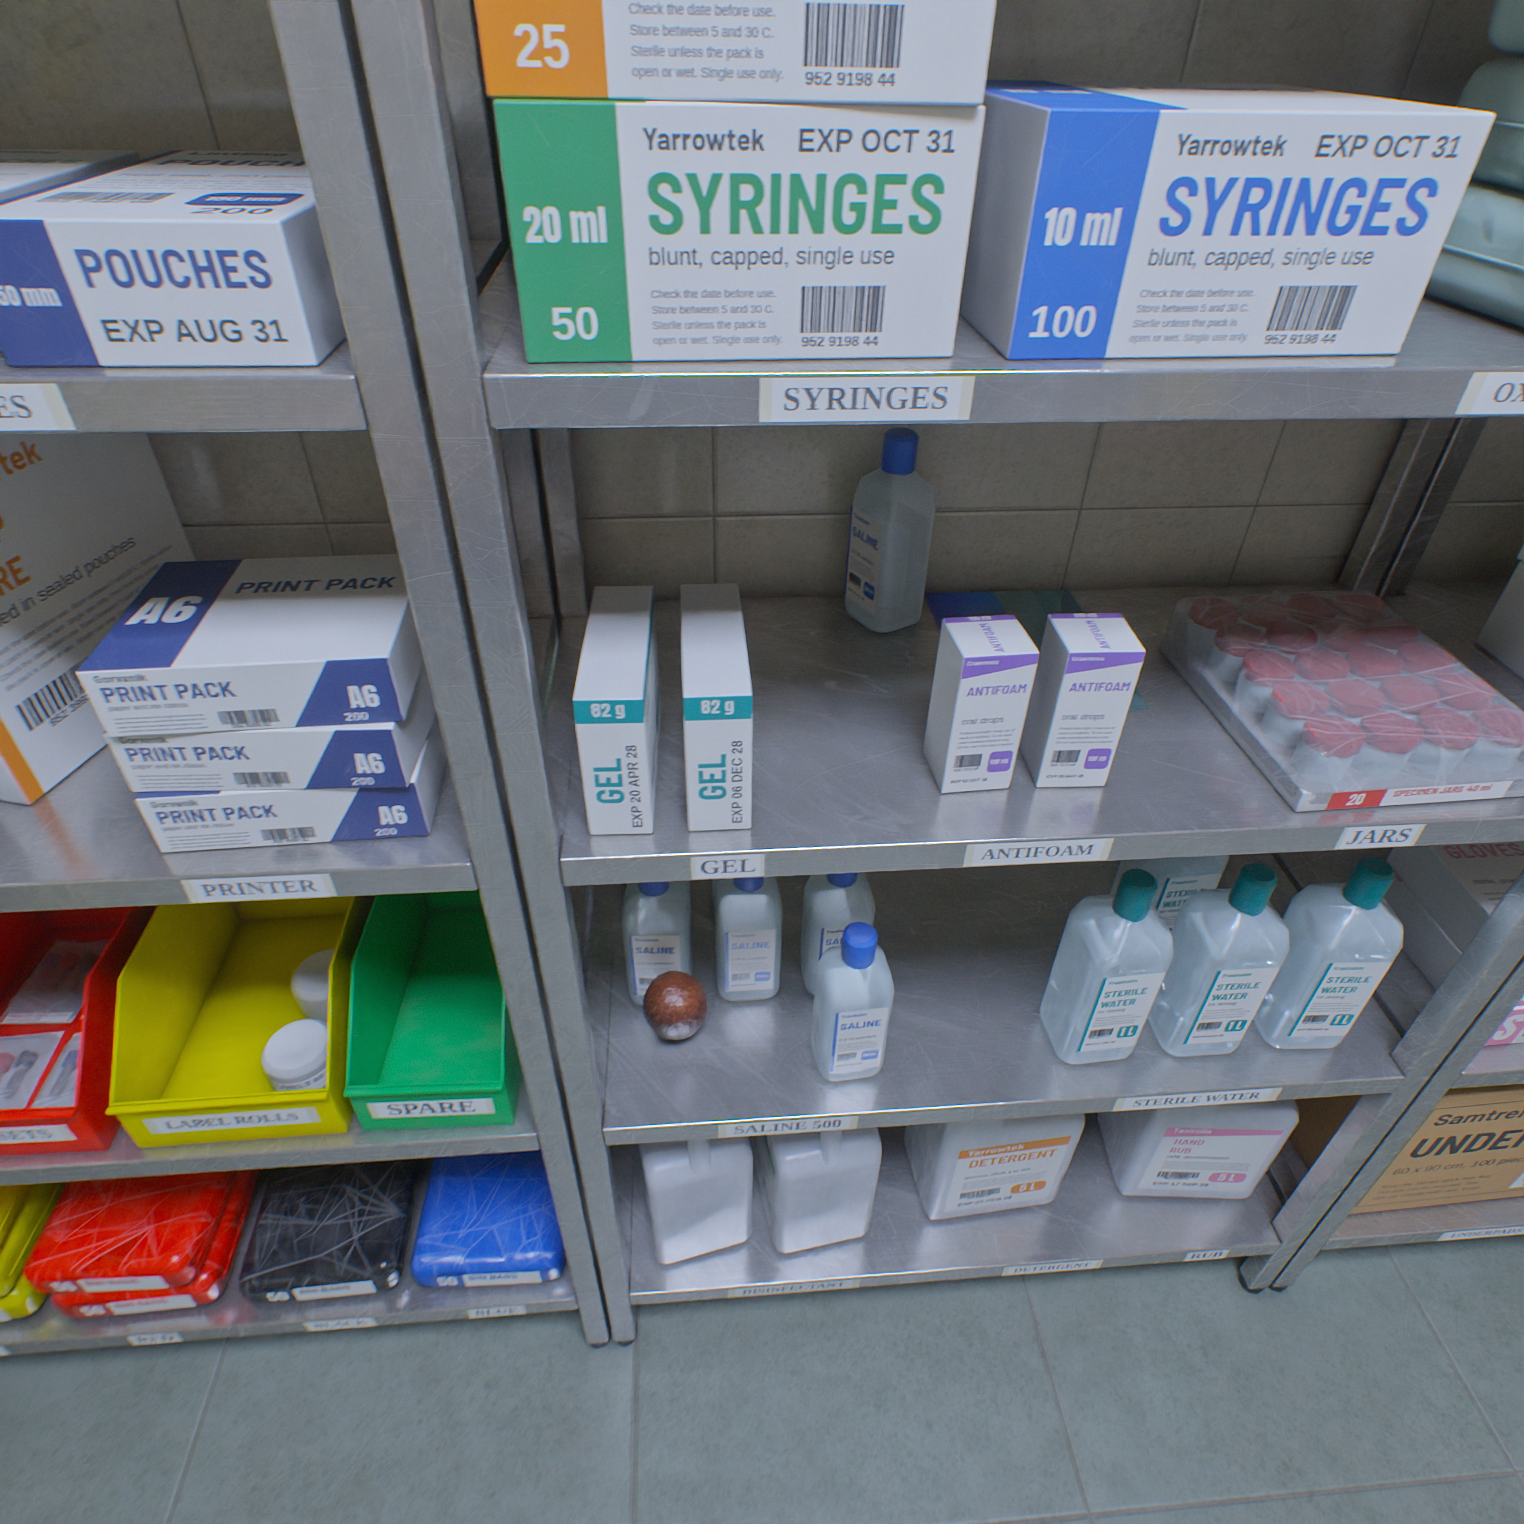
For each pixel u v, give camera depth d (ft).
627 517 3.317
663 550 3.404
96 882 2.333
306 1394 4.088
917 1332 4.320
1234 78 2.668
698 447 3.186
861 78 1.512
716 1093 3.300
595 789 2.389
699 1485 3.861
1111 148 1.598
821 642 3.256
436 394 1.695
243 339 1.657
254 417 1.694
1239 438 3.322
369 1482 3.850
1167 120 1.581
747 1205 3.924
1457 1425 4.070
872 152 1.583
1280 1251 4.216
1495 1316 4.414
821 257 1.673
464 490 1.806
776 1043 3.463
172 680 2.112
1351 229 1.717
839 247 1.666
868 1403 4.097
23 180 1.825
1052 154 1.594
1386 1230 4.223
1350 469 3.429
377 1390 4.104
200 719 2.181
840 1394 4.122
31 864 2.369
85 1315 3.803
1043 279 1.714
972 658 2.371
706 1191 3.747
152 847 2.423
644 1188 3.831
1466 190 2.126
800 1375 4.176
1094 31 2.576
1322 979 3.215
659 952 3.380
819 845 2.470
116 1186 3.879
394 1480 3.856
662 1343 4.266
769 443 3.197
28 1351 3.826
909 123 1.564
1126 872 3.045
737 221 1.625
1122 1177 4.258
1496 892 3.526
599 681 2.282
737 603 2.590
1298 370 1.797
